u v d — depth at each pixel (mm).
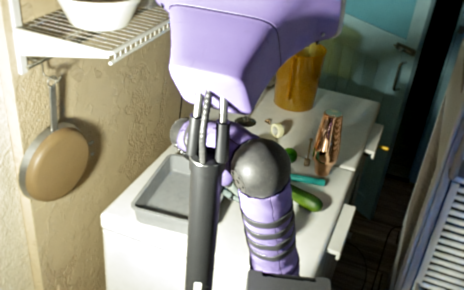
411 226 1582
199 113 800
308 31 787
